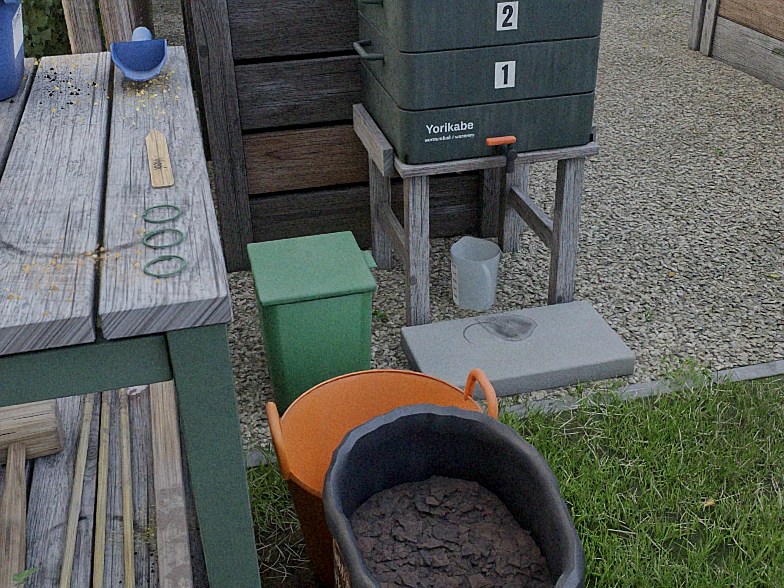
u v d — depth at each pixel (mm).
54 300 590
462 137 1783
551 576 1036
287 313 1637
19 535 994
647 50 4012
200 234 671
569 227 1963
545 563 1054
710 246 2376
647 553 1449
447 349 1884
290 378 1715
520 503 1115
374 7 1836
